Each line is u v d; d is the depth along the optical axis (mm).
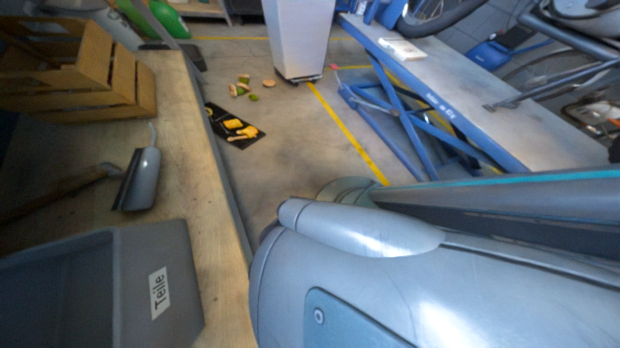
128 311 208
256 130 814
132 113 480
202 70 989
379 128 950
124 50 500
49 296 282
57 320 277
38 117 404
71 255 323
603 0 270
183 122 531
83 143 442
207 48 1138
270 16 687
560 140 518
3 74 301
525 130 513
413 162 857
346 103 1084
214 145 568
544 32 404
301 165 779
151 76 580
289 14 638
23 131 432
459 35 1658
